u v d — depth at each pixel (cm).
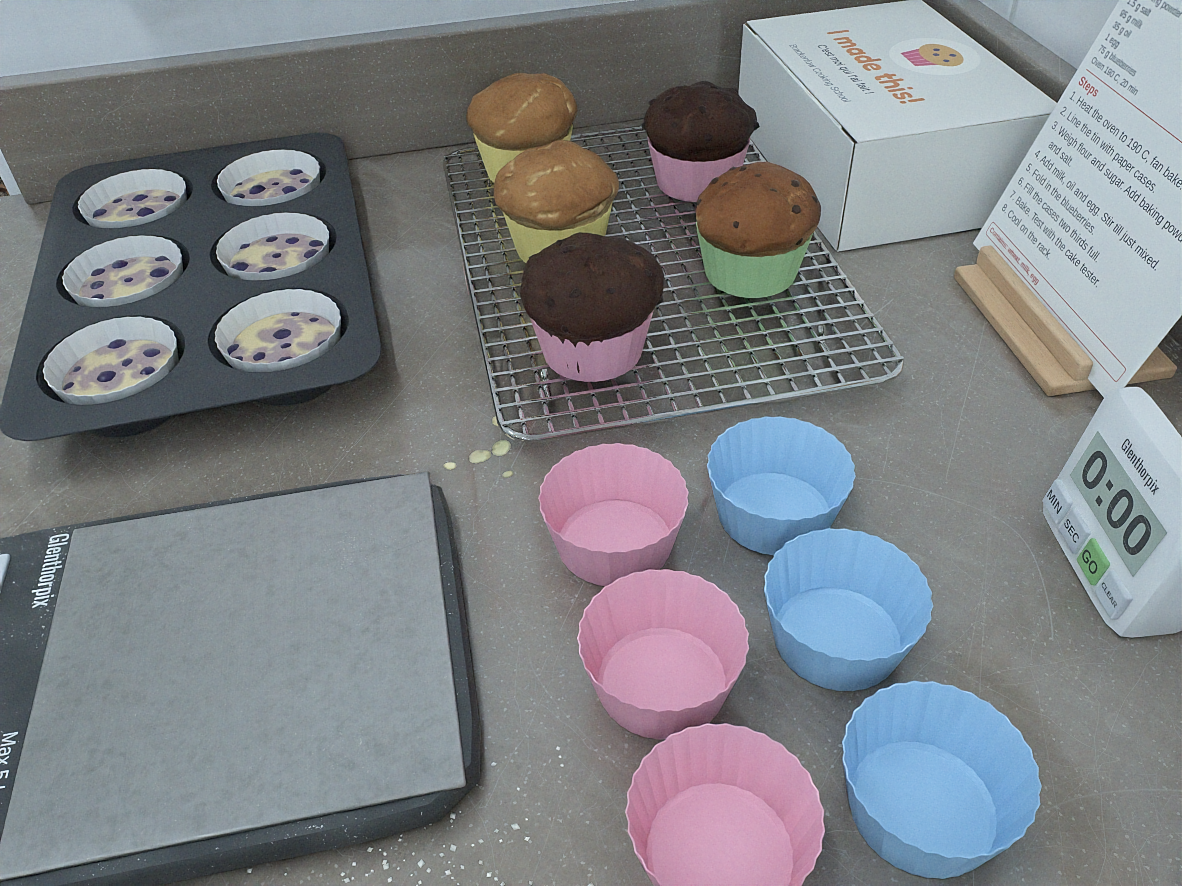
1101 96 51.0
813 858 31.1
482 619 41.6
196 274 55.2
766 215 50.8
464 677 37.8
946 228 61.3
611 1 69.6
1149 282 47.3
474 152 67.8
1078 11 59.0
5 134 64.1
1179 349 53.0
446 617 39.8
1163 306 46.4
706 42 71.2
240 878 34.1
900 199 59.0
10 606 40.8
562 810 35.5
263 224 59.3
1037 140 55.1
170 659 38.4
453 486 47.3
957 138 57.0
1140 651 39.6
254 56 64.7
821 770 36.3
